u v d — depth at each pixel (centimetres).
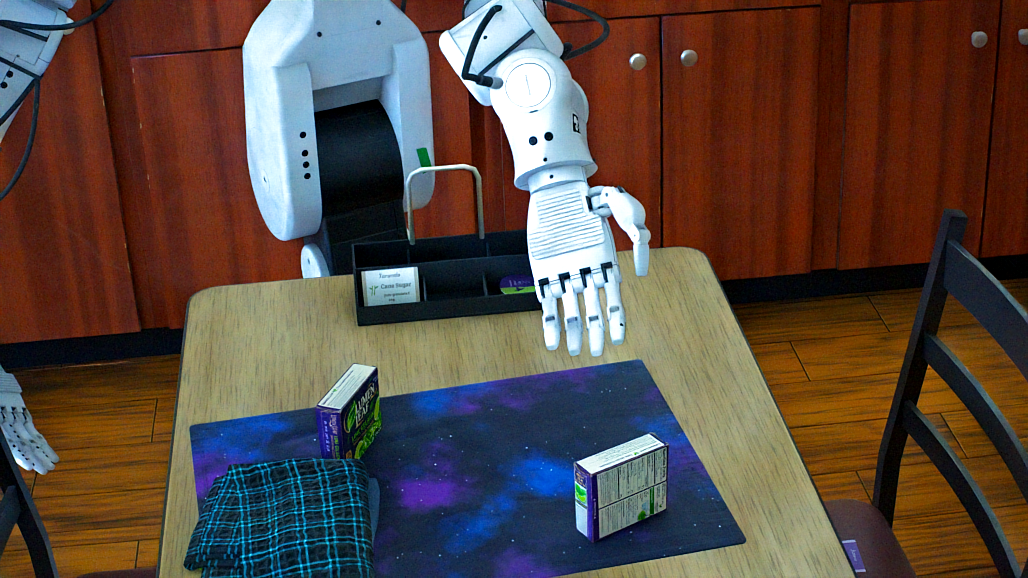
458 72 160.0
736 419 168.9
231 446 167.4
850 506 199.3
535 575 147.6
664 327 185.8
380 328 187.8
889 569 188.1
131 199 310.6
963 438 298.1
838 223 330.5
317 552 147.0
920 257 334.7
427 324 188.3
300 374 179.6
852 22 309.7
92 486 294.1
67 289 315.4
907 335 331.2
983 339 328.7
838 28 311.9
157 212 310.5
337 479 156.1
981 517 175.4
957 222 183.9
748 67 311.4
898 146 322.7
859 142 321.3
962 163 326.1
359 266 197.0
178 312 320.5
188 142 304.9
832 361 323.5
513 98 156.7
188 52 297.4
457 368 179.6
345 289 196.3
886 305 342.3
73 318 318.3
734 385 174.6
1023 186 330.1
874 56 313.4
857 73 314.6
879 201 327.7
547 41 159.7
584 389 174.8
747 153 319.5
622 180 319.0
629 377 176.6
